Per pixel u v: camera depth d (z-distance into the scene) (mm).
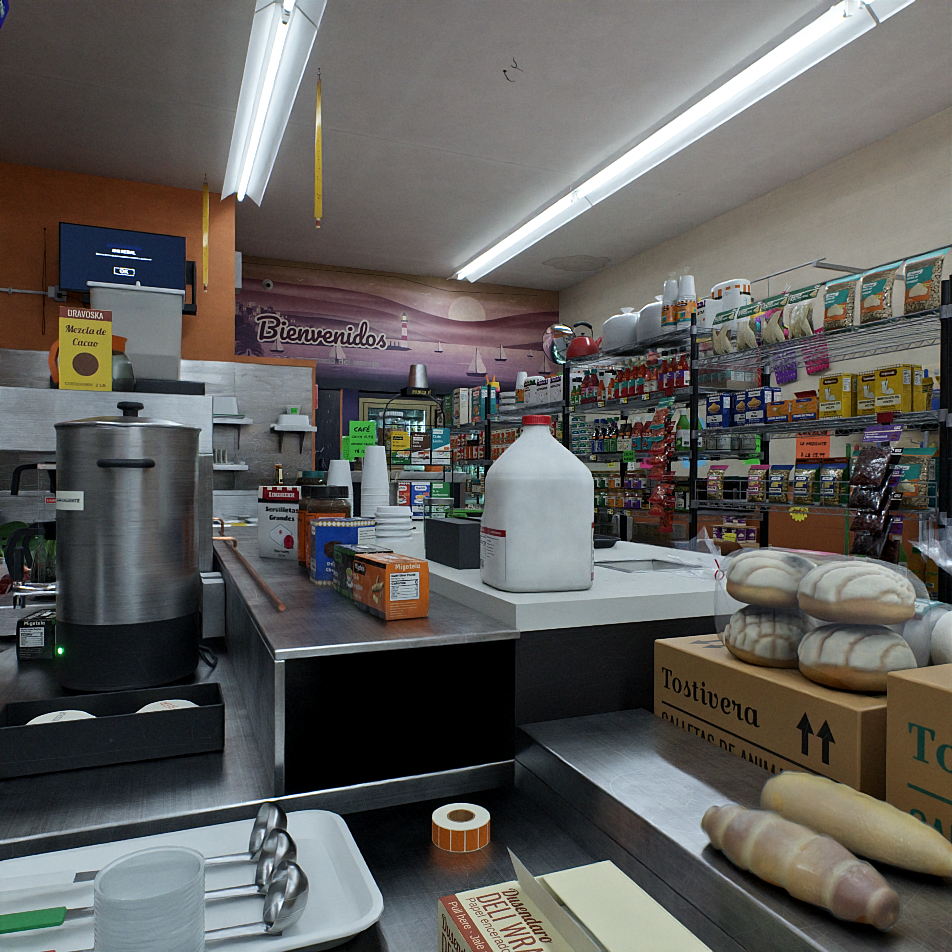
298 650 815
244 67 3944
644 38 3662
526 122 4539
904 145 4589
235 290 6157
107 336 1680
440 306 8110
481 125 4581
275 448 5893
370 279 7806
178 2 3404
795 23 3515
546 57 3833
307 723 1049
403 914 611
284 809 811
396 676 1297
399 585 977
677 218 6207
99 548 1172
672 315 3623
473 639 895
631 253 7187
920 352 4488
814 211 5231
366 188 5597
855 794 590
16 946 562
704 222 6301
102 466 1138
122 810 774
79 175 5343
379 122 4550
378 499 2310
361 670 1335
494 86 4121
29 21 3553
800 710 709
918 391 2490
